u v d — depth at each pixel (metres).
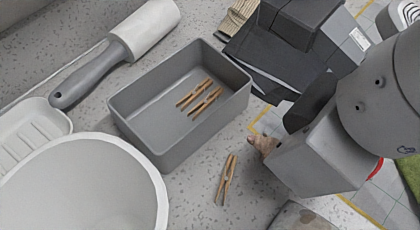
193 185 0.399
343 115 0.222
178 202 0.388
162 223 0.229
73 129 0.434
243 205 0.388
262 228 0.375
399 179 0.406
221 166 0.412
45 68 0.460
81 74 0.433
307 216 0.360
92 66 0.441
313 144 0.231
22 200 0.260
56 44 0.450
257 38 0.476
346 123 0.222
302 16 0.209
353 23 0.218
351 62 0.214
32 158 0.251
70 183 0.294
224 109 0.396
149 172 0.247
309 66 0.472
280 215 0.370
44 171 0.266
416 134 0.187
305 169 0.260
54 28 0.433
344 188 0.240
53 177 0.276
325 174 0.244
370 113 0.200
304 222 0.355
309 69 0.471
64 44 0.460
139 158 0.253
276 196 0.394
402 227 0.378
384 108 0.191
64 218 0.309
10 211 0.250
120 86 0.469
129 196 0.324
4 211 0.245
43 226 0.285
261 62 0.472
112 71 0.482
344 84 0.223
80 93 0.430
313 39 0.214
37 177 0.264
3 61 0.406
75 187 0.301
